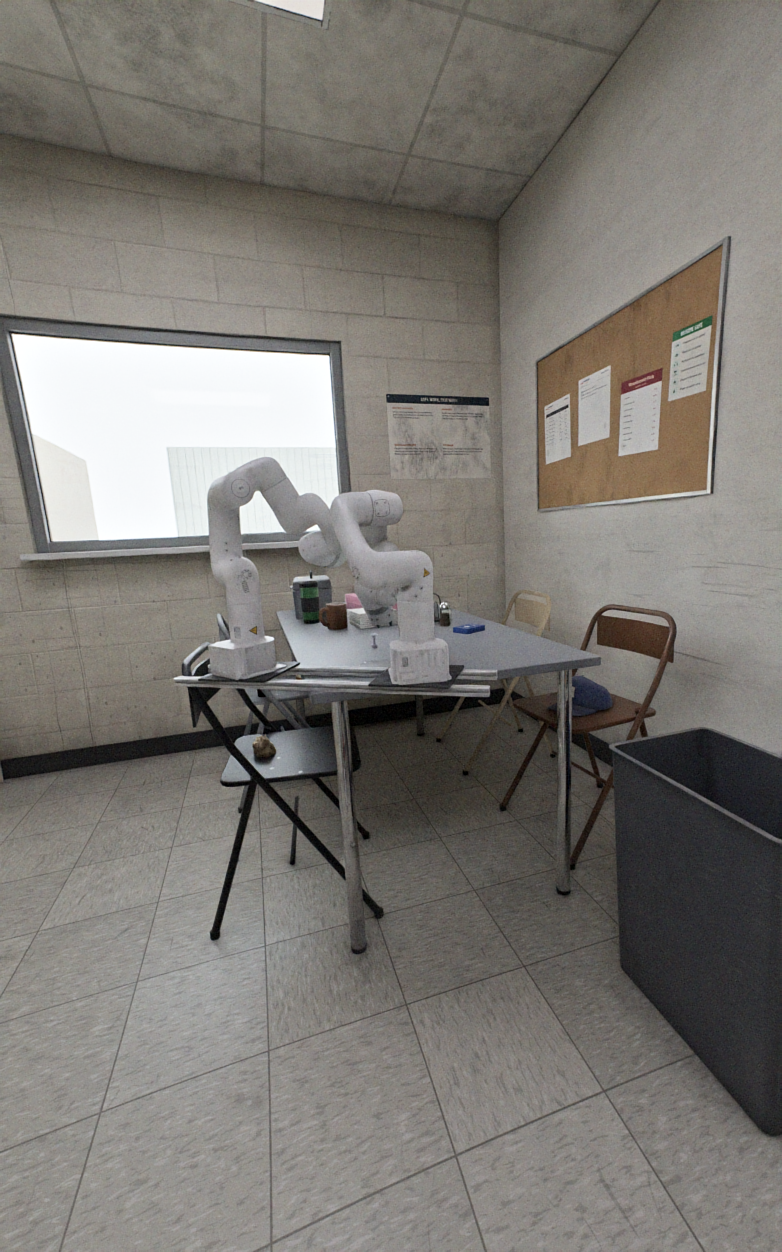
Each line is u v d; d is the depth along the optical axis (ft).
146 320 7.957
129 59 6.177
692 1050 3.582
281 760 4.962
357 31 5.905
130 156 7.550
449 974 4.244
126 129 7.101
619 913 4.133
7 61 6.232
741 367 5.192
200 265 8.058
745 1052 3.137
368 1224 2.801
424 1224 2.789
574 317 7.566
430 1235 2.750
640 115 6.148
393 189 8.355
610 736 7.761
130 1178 3.066
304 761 4.917
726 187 5.208
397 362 9.174
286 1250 2.733
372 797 7.202
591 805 6.719
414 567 3.663
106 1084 3.566
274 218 8.261
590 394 7.353
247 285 8.288
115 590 8.401
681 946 3.510
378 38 5.987
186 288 8.048
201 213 7.964
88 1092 3.529
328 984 4.206
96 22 5.796
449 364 9.458
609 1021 3.794
